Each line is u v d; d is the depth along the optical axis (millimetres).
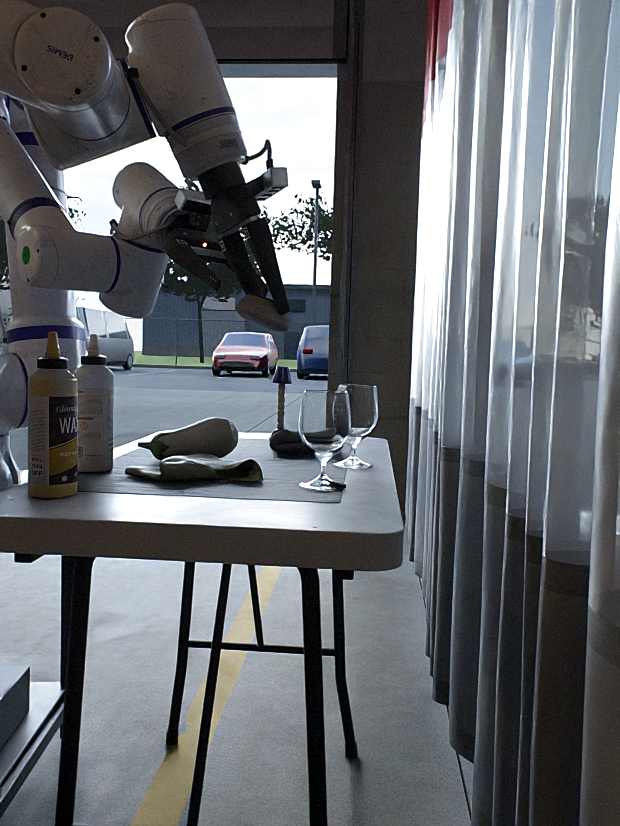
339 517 927
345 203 4238
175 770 1677
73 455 1004
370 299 4389
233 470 1195
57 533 883
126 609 2672
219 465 1182
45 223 1223
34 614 2604
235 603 2762
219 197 994
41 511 917
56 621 2543
